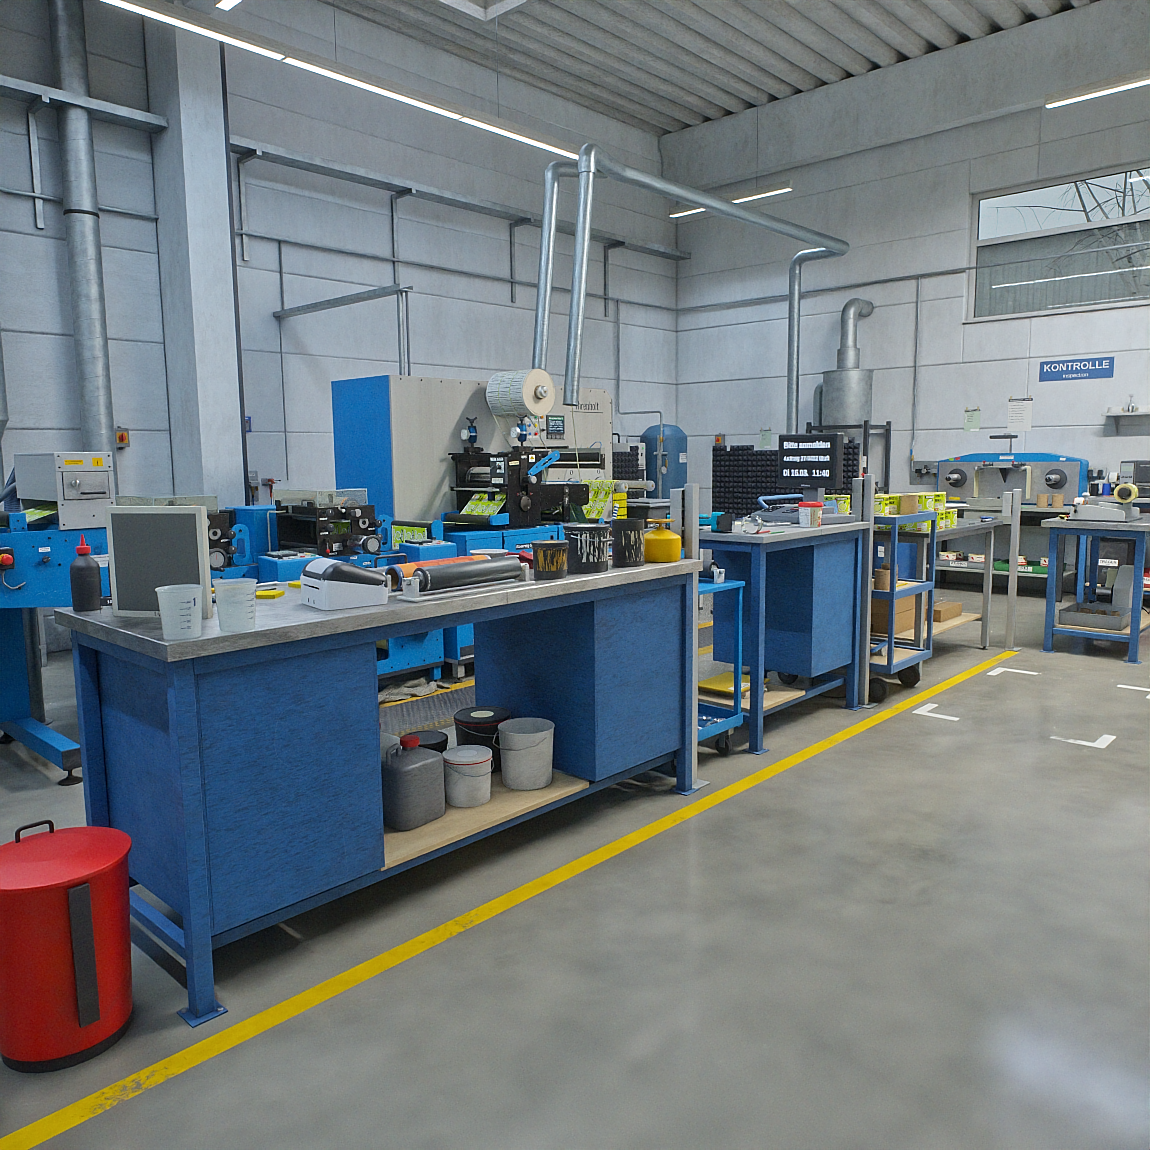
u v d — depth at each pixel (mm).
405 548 4853
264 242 7082
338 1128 1775
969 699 4782
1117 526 5517
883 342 9250
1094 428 8032
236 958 2382
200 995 2120
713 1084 1887
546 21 7643
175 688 2022
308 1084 1900
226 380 6453
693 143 10180
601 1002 2174
